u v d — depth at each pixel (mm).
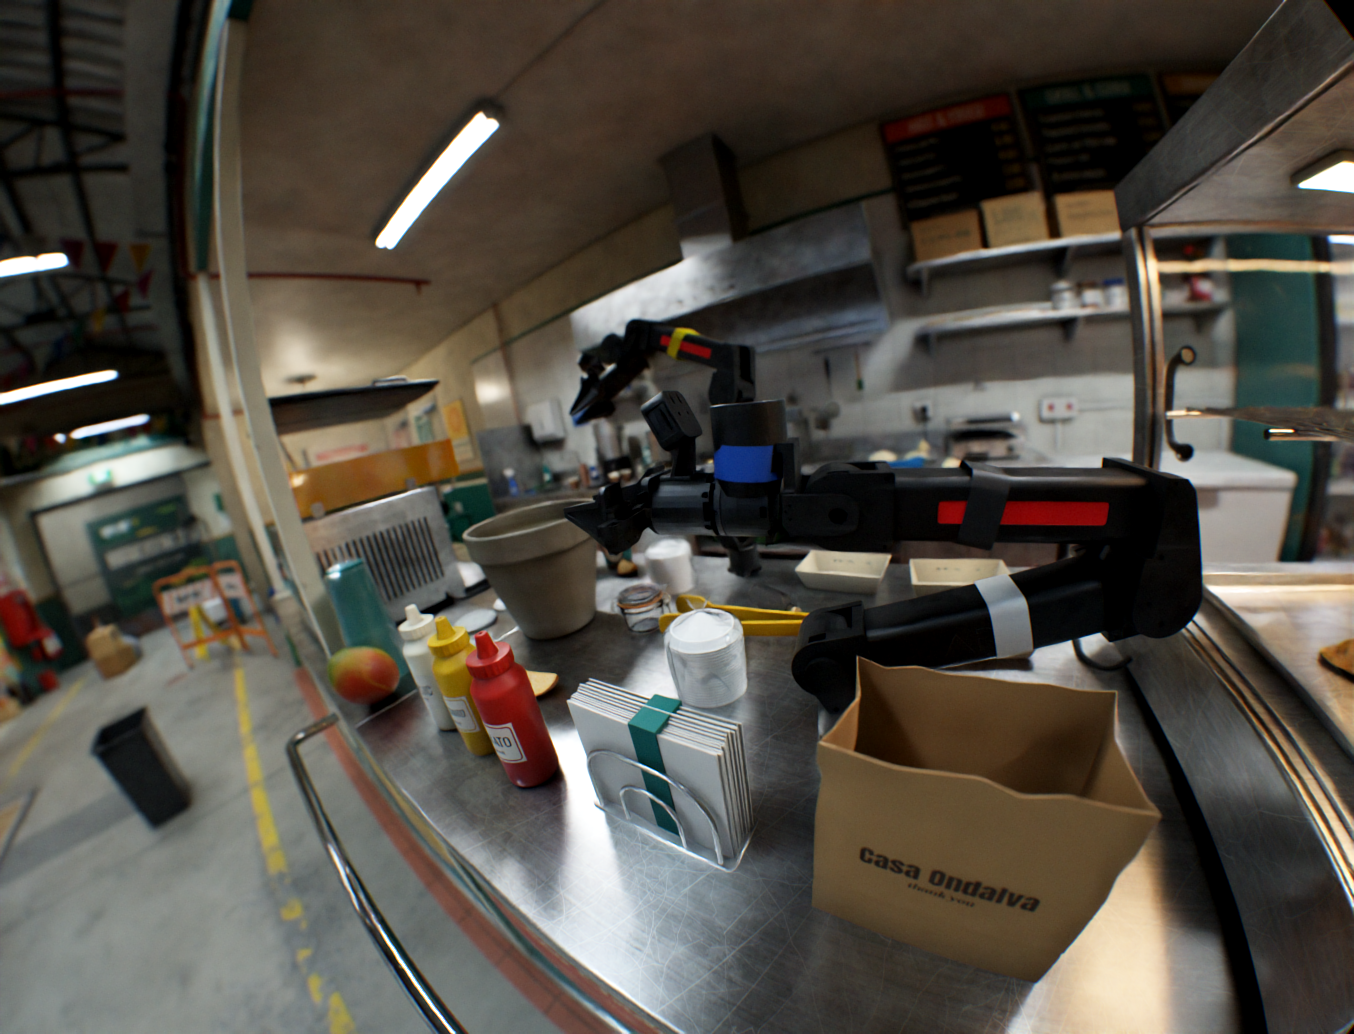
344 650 524
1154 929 113
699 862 270
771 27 988
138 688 2484
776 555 2681
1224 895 100
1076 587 223
